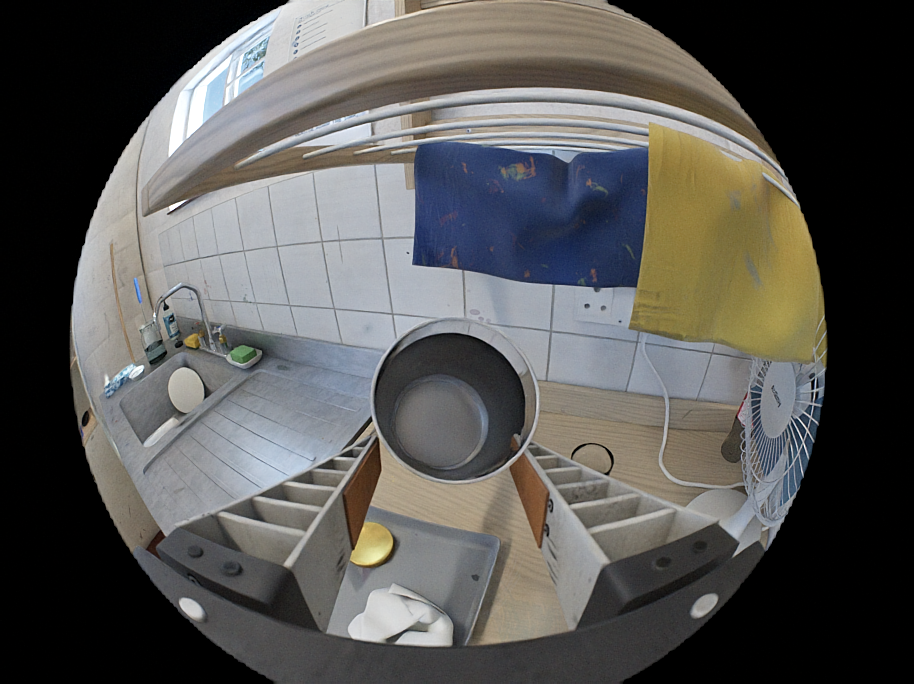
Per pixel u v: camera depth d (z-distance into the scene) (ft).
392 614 0.854
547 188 0.938
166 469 1.593
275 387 2.500
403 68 0.167
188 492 1.463
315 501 0.281
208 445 1.856
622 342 1.697
